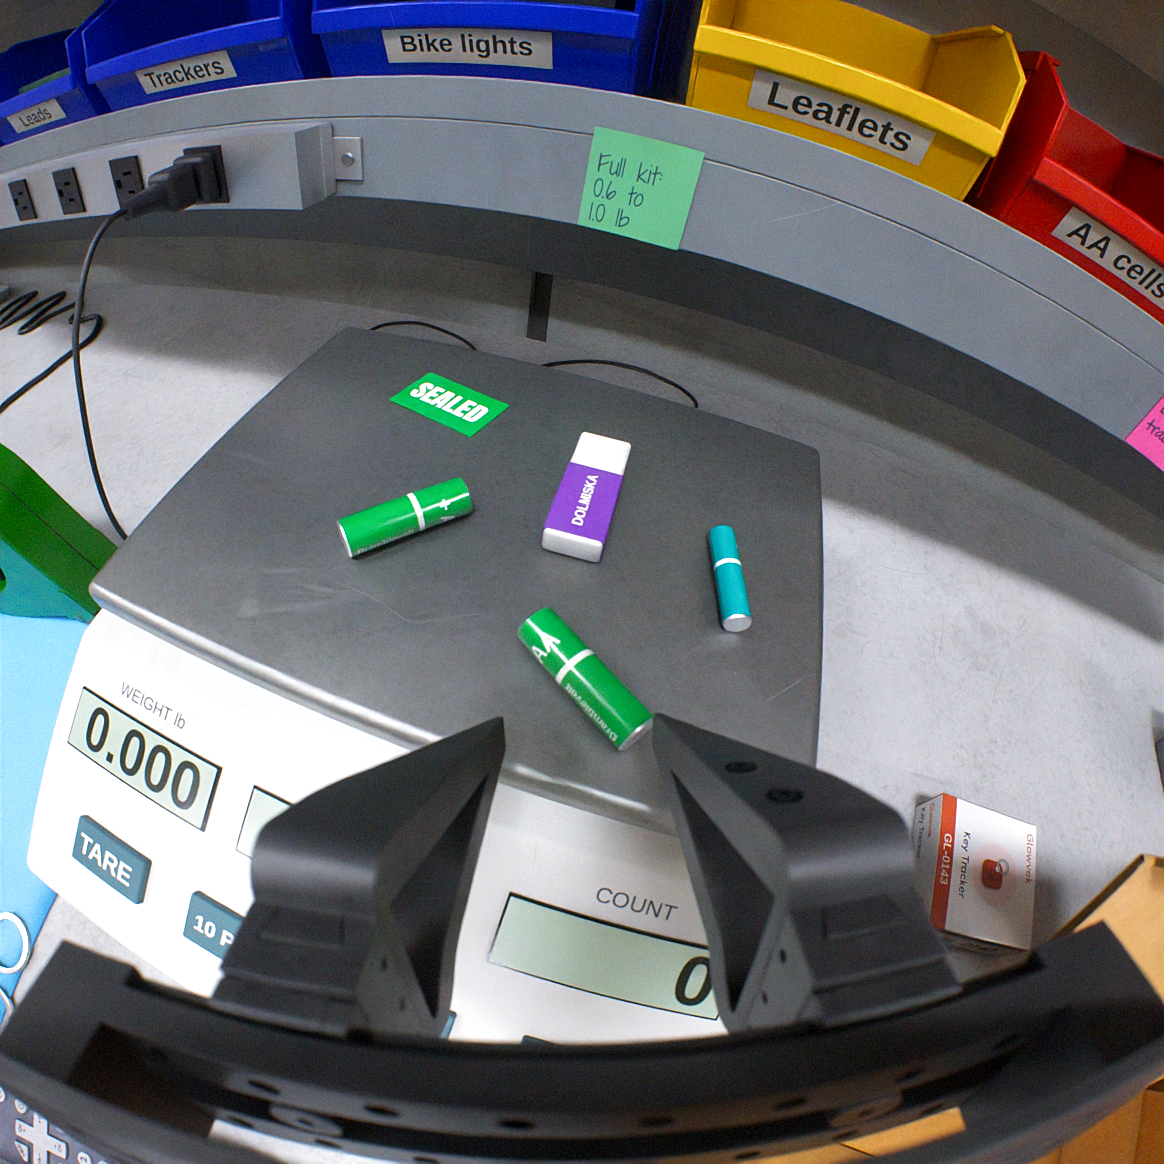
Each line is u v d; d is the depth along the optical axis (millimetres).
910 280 209
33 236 501
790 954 60
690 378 494
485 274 466
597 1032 151
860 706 307
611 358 502
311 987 53
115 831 165
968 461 455
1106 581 420
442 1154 51
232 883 162
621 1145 52
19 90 217
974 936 204
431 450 234
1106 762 297
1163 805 276
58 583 238
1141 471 370
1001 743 300
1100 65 166
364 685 168
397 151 226
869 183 183
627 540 216
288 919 62
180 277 535
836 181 188
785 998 60
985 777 285
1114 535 437
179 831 166
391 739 165
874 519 411
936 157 175
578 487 213
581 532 199
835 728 297
